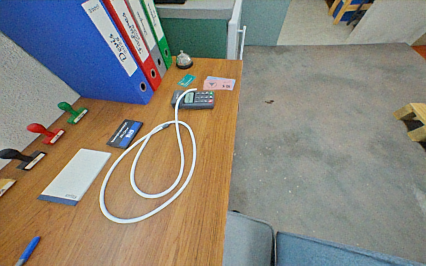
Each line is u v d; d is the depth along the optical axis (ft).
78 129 1.662
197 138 1.525
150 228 1.100
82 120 1.735
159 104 1.837
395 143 4.012
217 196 1.198
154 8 1.786
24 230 1.151
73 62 1.467
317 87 5.366
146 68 1.736
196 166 1.352
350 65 5.954
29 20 1.200
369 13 6.017
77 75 1.614
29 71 1.550
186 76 2.136
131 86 1.595
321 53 6.548
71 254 1.051
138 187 1.271
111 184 1.298
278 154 3.963
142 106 1.829
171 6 2.236
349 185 3.467
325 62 6.169
